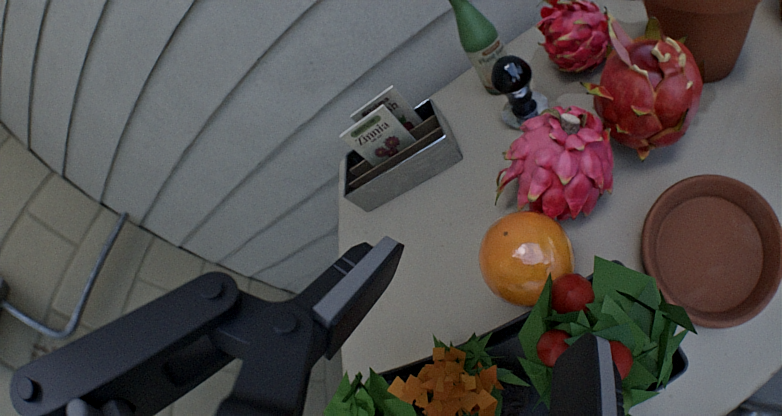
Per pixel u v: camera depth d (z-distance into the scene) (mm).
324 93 487
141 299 530
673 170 180
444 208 330
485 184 313
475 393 109
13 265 234
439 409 108
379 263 71
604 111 190
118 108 403
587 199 183
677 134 151
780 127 108
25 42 232
